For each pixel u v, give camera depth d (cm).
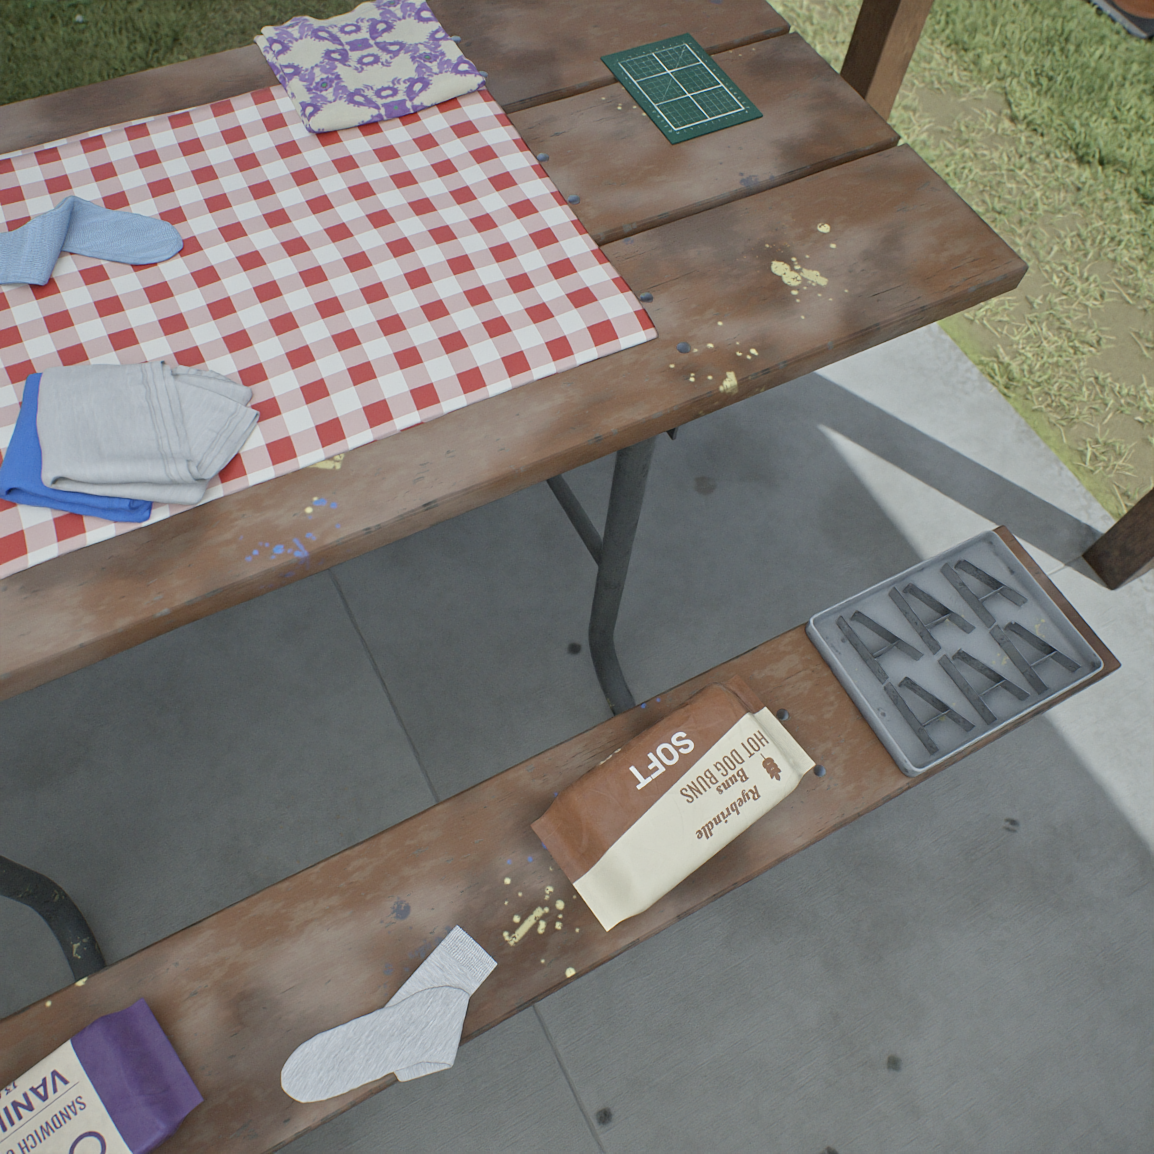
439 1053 94.3
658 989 141.1
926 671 118.1
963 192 229.8
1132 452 195.6
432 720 158.5
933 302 105.4
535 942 100.7
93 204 102.8
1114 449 195.7
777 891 148.9
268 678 160.2
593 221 108.1
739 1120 133.7
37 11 235.1
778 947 144.9
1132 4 265.8
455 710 159.6
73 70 229.5
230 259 101.6
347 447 91.2
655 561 175.5
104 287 98.7
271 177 107.9
